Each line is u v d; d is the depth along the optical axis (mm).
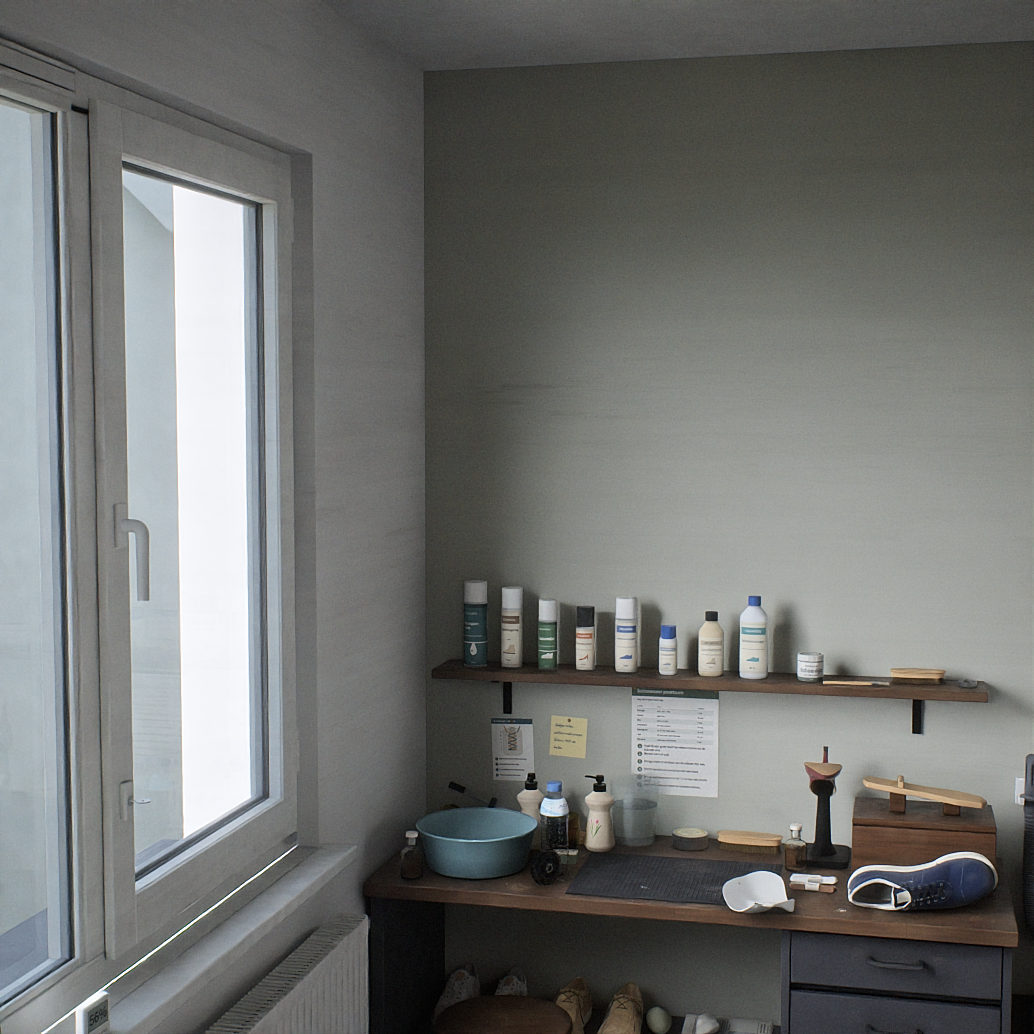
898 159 3568
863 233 3598
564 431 3795
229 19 2716
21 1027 2207
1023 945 3630
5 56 2099
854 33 3418
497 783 3900
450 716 3916
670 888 3375
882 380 3611
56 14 2164
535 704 3862
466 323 3833
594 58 3669
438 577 3897
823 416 3649
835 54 3583
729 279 3676
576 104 3731
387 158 3560
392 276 3610
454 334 3842
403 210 3680
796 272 3639
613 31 3401
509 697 3867
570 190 3749
